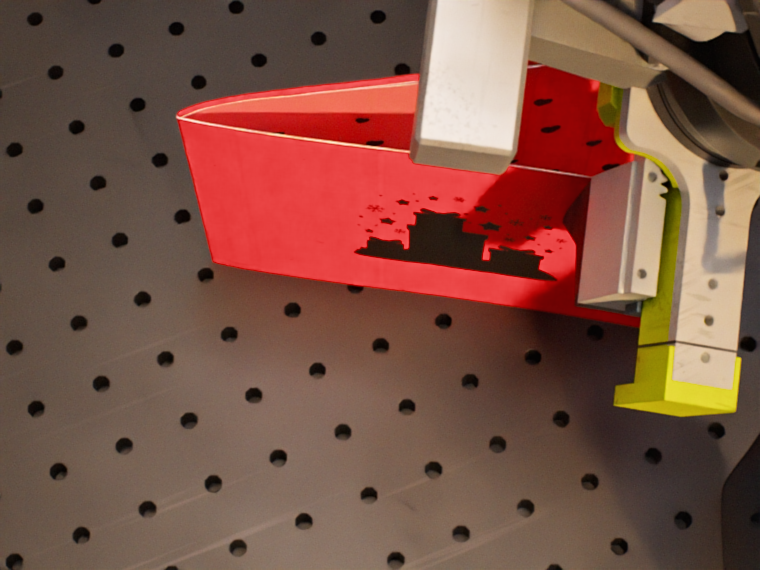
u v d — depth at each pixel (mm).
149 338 678
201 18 722
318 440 664
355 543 651
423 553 650
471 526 653
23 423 667
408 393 670
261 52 717
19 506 657
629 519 653
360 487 658
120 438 665
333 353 675
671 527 652
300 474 660
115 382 672
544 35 450
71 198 697
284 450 663
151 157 702
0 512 656
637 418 666
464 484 658
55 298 683
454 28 443
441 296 682
